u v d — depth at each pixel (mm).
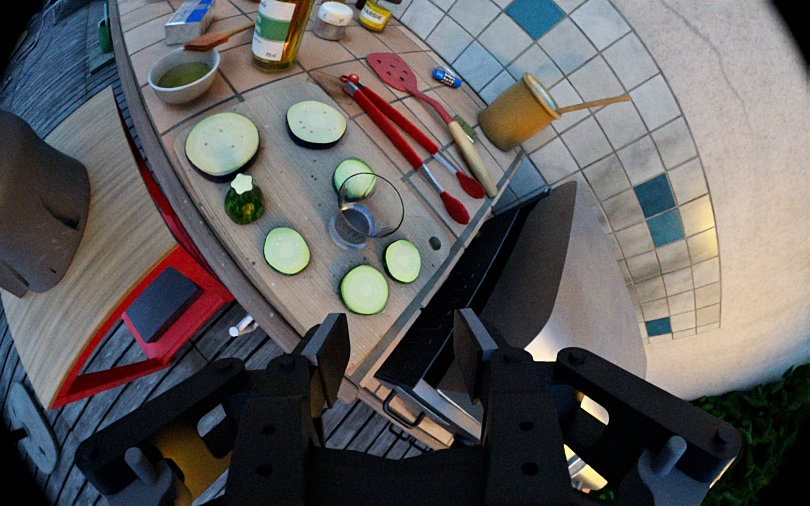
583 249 313
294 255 203
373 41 403
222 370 52
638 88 297
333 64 330
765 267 188
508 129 438
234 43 244
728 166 224
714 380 423
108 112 198
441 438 442
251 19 272
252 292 197
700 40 132
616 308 352
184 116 192
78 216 153
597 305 297
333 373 78
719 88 158
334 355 82
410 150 318
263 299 202
